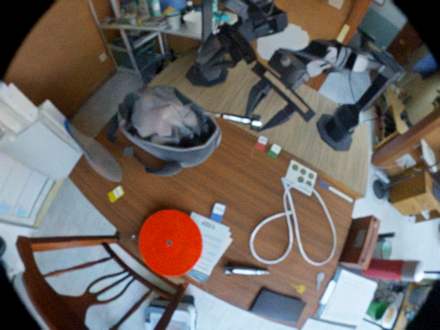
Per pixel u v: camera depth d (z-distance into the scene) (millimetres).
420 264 251
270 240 419
